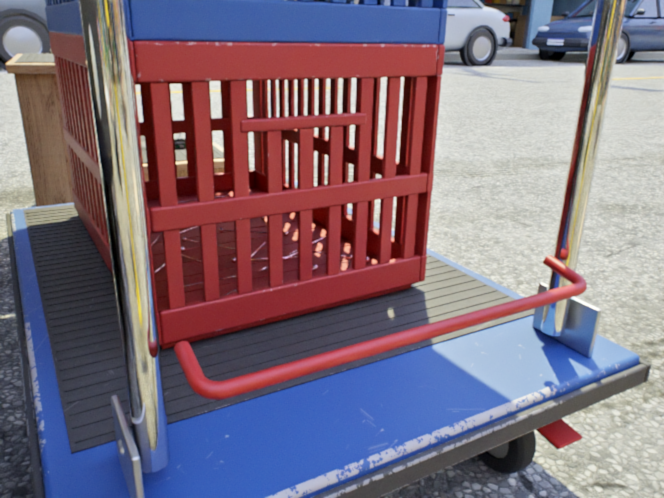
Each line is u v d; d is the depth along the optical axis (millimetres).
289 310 661
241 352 606
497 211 1770
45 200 1255
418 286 776
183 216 560
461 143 2867
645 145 2910
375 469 465
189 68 519
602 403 852
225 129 1120
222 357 596
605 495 682
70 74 809
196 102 534
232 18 525
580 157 556
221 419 506
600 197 1949
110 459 457
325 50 582
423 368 589
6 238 1456
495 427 518
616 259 1407
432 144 692
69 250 871
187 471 446
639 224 1675
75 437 476
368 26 599
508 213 1752
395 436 489
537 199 1909
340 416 513
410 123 675
